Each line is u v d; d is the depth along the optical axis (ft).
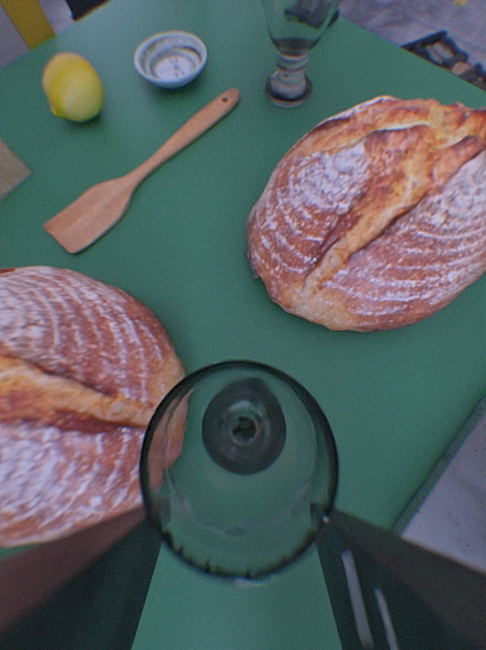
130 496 0.602
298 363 0.843
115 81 1.221
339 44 1.241
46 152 1.117
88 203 1.015
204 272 0.941
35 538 0.565
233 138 1.105
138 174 1.041
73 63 0.983
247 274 0.933
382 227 0.613
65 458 0.521
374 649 0.186
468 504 0.680
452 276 0.646
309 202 0.670
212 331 0.881
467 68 4.256
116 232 0.998
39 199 1.051
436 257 0.622
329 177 0.648
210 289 0.922
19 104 1.201
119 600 0.215
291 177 0.721
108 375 0.584
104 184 1.029
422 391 0.808
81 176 1.076
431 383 0.813
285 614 0.671
